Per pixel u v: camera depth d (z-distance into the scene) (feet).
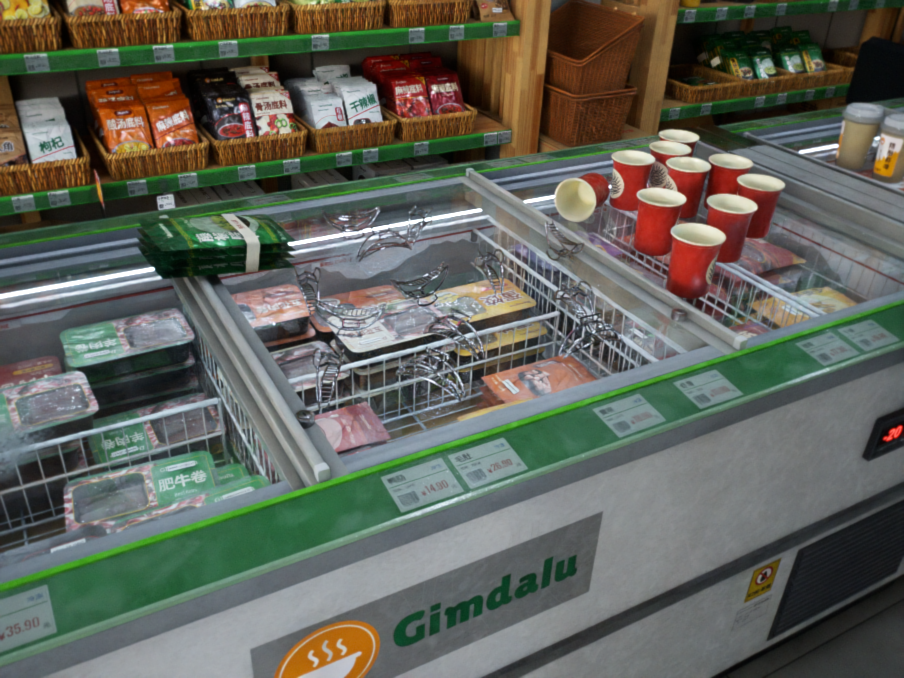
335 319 5.051
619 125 10.328
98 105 8.360
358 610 3.228
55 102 8.596
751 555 4.645
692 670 5.029
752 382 3.807
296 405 3.495
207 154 8.618
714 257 4.532
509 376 5.005
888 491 5.158
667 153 5.763
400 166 10.546
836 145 7.659
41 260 4.754
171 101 8.549
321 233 5.492
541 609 3.871
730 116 13.494
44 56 7.370
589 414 3.520
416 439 3.325
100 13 7.633
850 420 4.489
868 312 4.366
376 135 9.353
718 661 5.156
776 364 3.936
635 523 3.917
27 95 8.793
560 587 3.861
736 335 4.023
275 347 5.111
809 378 3.886
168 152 8.308
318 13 8.391
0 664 2.410
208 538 2.823
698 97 11.536
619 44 9.697
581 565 3.860
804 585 5.191
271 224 4.652
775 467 4.327
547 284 5.358
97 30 7.499
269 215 5.263
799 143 7.348
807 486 4.612
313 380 4.812
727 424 3.713
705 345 4.077
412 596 3.352
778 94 12.209
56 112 8.222
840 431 4.492
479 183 5.849
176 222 4.412
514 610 3.764
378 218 5.652
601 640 4.295
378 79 9.952
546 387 4.925
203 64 9.514
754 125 7.424
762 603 5.061
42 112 8.165
